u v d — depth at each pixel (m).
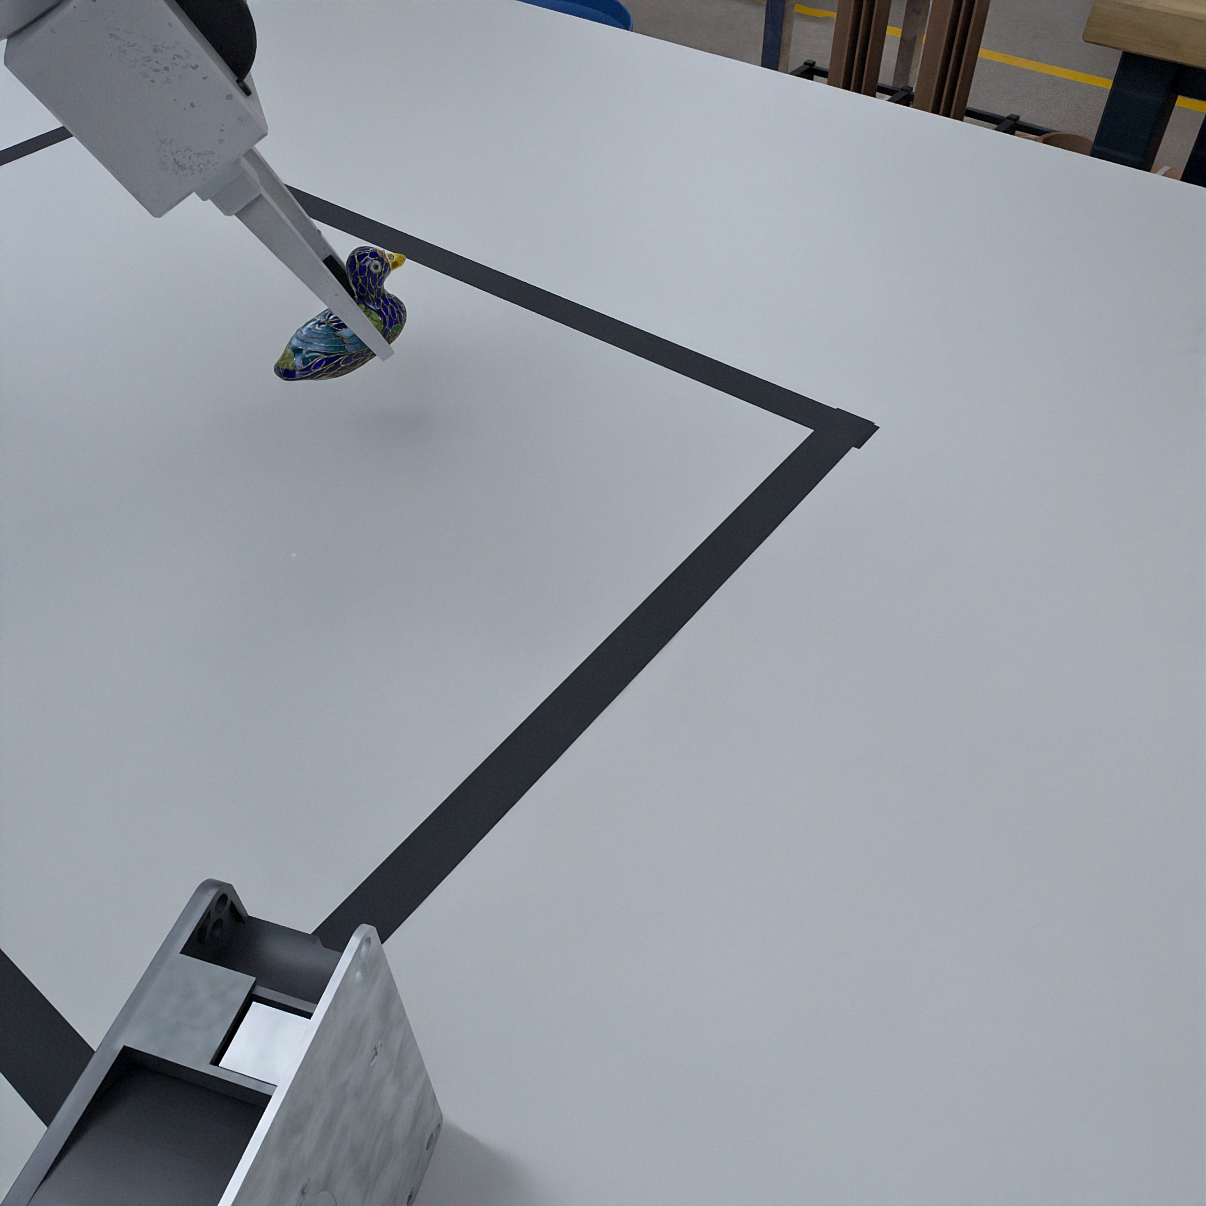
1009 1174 0.291
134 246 0.639
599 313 0.582
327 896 0.350
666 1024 0.320
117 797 0.377
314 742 0.392
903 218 0.649
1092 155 1.042
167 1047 0.197
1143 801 0.370
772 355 0.554
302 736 0.394
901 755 0.384
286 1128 0.195
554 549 0.459
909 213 0.653
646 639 0.423
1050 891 0.348
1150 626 0.424
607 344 0.562
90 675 0.415
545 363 0.552
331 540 0.464
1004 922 0.341
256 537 0.466
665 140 0.726
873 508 0.473
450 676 0.412
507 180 0.689
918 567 0.448
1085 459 0.494
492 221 0.653
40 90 0.336
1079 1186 0.289
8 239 0.646
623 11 1.718
